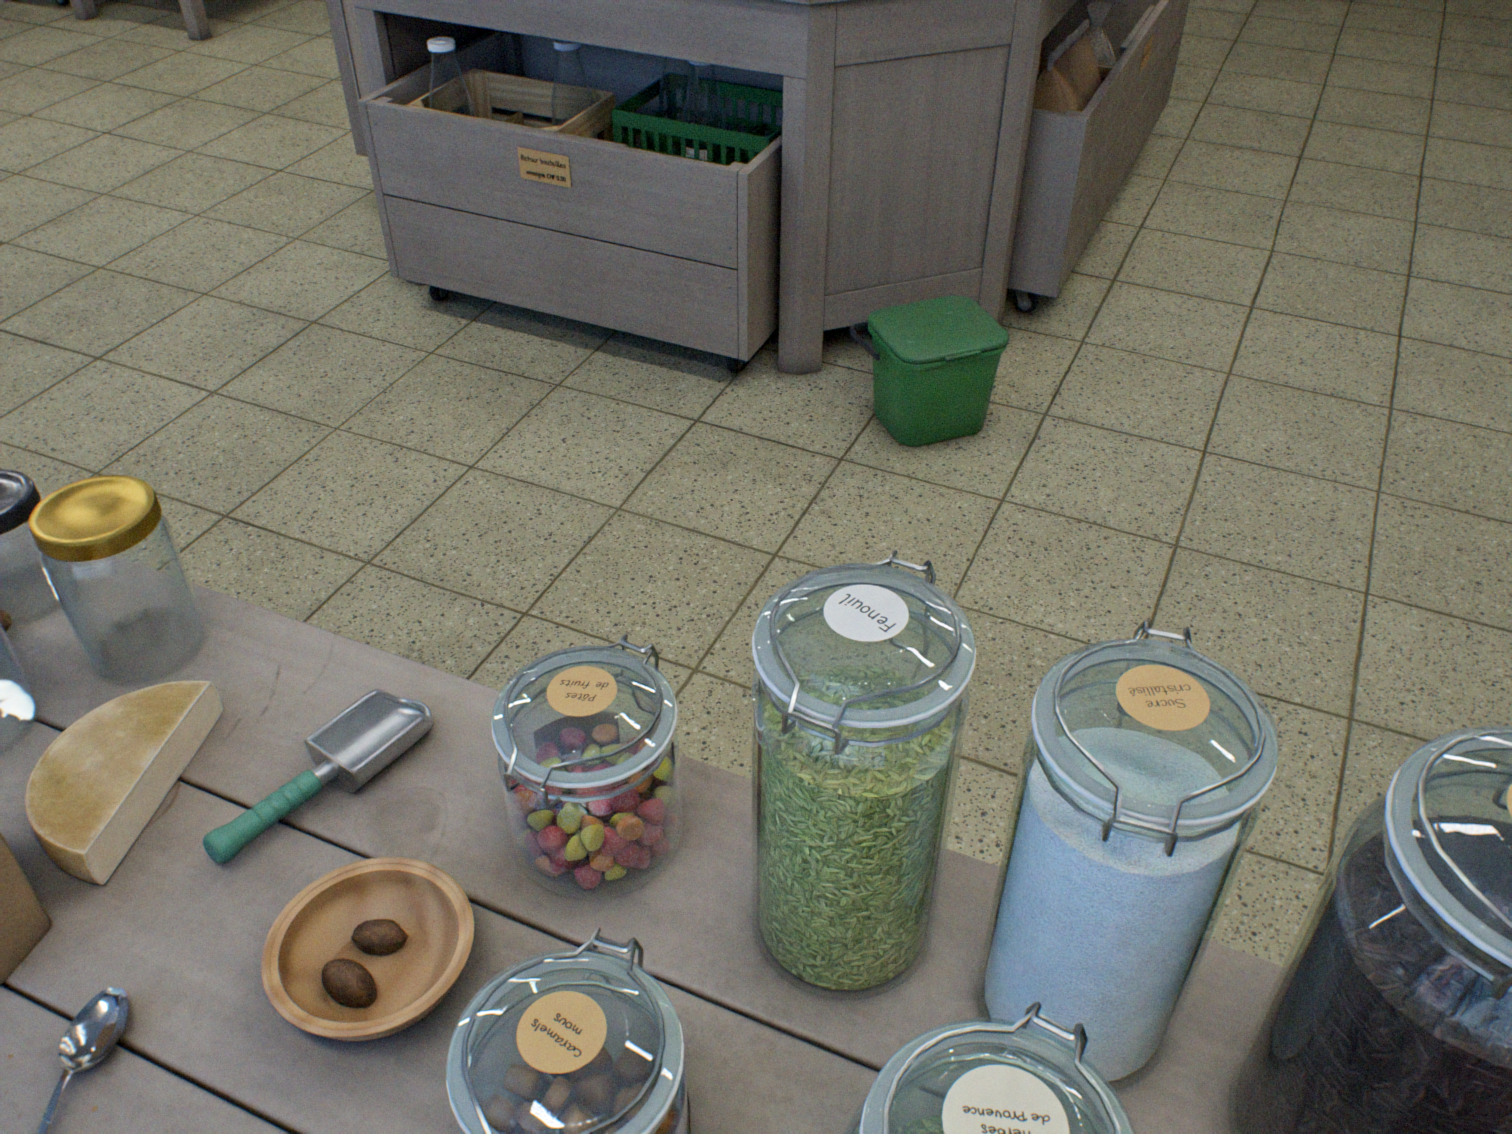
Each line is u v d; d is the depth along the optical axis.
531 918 0.696
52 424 2.422
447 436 2.395
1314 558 2.127
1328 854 1.664
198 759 0.782
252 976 0.668
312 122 3.583
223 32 4.176
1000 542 2.157
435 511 2.219
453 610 2.022
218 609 0.887
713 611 2.022
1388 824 0.469
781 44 2.169
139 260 2.939
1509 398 2.505
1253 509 2.229
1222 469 2.320
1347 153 3.433
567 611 2.021
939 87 2.291
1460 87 3.817
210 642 0.862
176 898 0.705
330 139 3.489
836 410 2.466
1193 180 3.296
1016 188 2.482
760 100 2.617
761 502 2.241
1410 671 1.923
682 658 1.941
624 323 2.525
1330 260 2.954
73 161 3.371
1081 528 2.187
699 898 0.706
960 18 2.220
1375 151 3.444
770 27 2.160
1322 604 2.039
